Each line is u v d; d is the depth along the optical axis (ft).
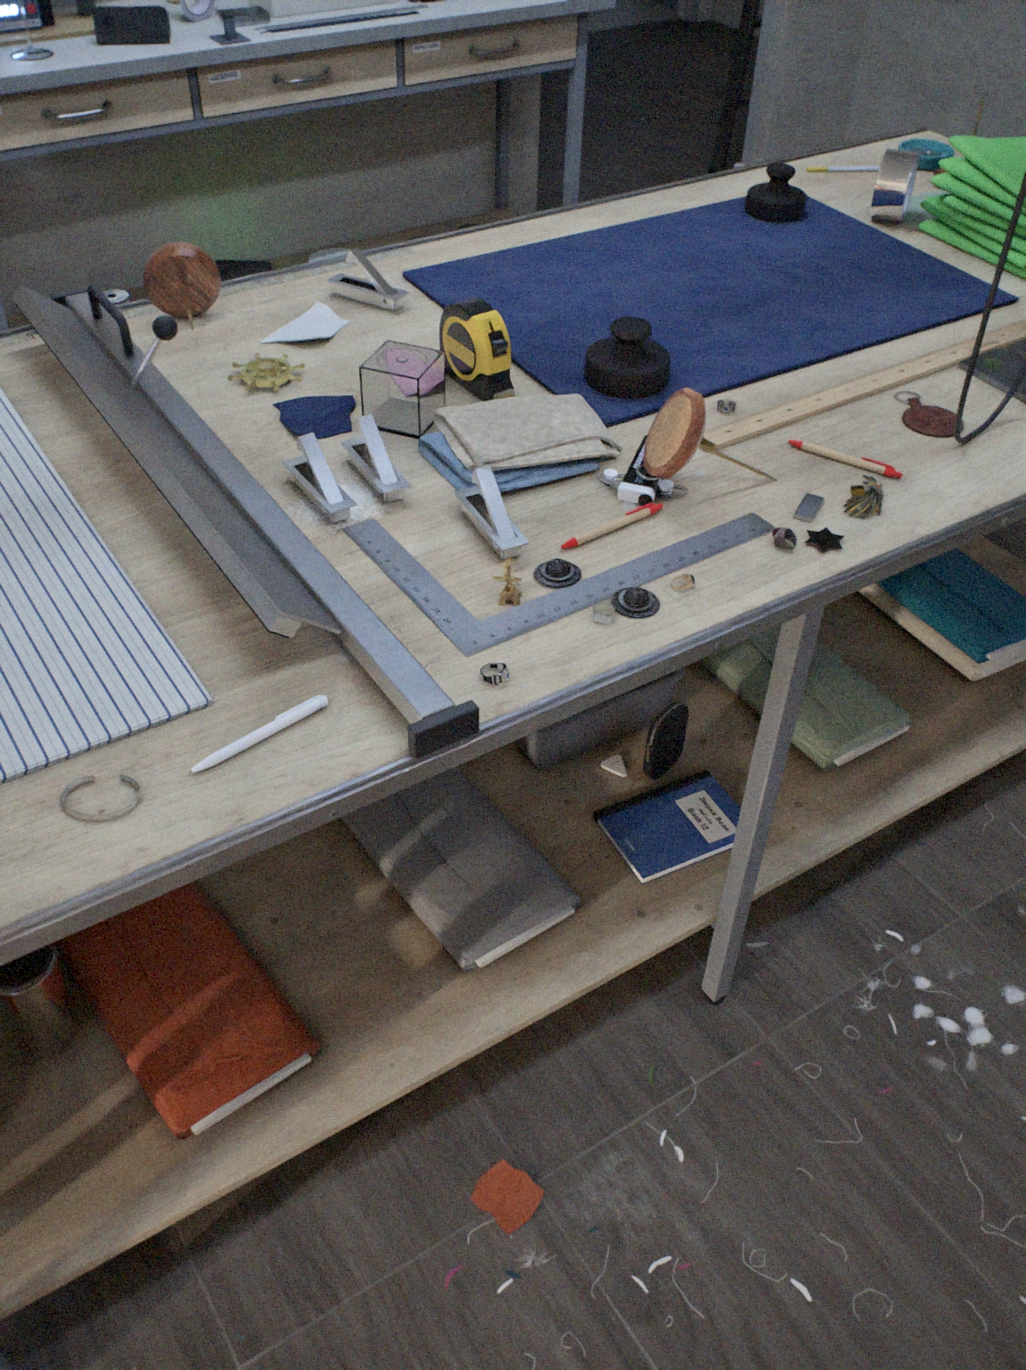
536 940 5.685
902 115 13.662
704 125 16.718
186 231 10.747
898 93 13.604
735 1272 5.216
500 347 4.778
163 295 5.333
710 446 4.692
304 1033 5.128
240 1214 5.351
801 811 6.335
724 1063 5.964
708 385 5.058
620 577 4.076
